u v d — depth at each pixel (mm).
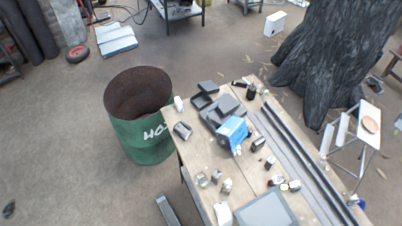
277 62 2704
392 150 1946
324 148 1741
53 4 2473
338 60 1896
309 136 2062
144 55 2847
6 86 2513
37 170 1768
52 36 2721
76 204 1607
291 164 942
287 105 2317
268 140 1017
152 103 2098
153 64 2723
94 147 1951
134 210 1609
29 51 2567
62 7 2569
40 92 2420
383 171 1797
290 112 2254
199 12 3151
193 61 2765
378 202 1609
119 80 1729
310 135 2070
